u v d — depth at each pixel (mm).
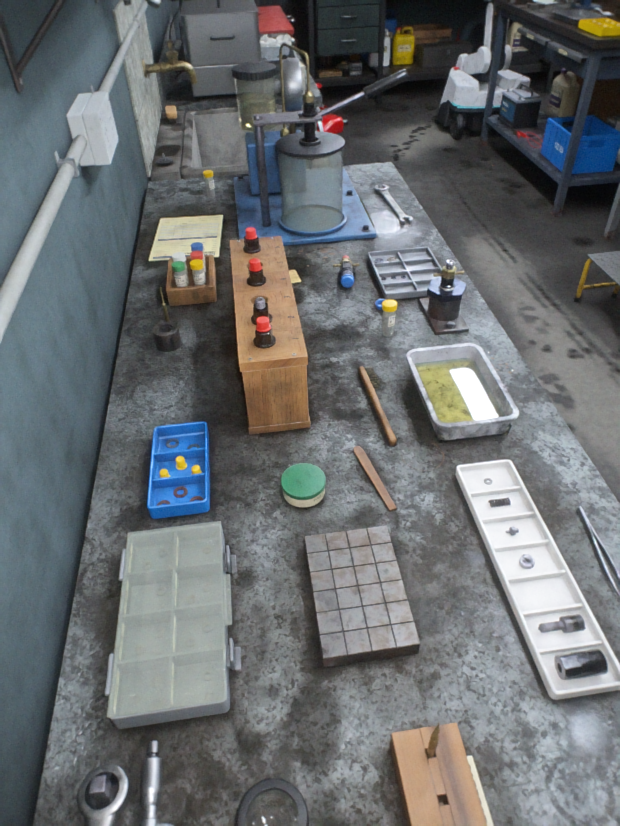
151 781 521
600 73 2997
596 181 3331
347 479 799
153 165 1760
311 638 634
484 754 546
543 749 548
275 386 815
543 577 673
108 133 988
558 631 628
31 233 677
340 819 512
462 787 501
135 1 1797
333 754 550
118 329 1112
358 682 598
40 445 665
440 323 1053
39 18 841
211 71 2202
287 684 599
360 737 560
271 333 804
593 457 2034
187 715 569
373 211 1428
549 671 597
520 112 3938
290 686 597
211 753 554
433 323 1054
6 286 589
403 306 1112
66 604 689
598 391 2288
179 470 815
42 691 597
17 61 732
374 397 902
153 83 2012
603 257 2593
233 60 2188
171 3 3320
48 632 628
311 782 534
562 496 767
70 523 733
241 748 556
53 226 798
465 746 552
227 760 549
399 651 608
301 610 659
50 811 523
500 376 951
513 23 5366
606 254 2614
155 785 520
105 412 954
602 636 610
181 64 1809
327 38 4820
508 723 565
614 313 2680
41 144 787
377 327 1064
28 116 749
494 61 3981
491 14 4022
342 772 539
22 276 613
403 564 698
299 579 688
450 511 754
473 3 5672
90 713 584
